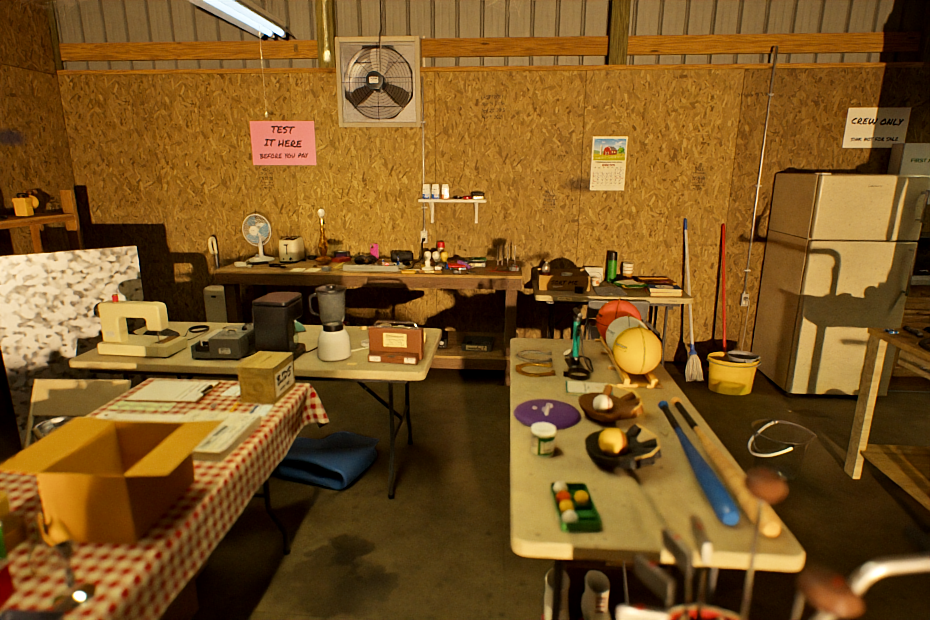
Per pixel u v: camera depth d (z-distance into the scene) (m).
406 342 2.839
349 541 2.625
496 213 4.813
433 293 5.033
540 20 4.543
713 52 4.466
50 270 3.329
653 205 4.694
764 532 1.493
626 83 4.479
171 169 4.943
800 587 0.814
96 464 1.644
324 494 2.998
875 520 2.795
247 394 2.330
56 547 1.244
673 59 4.537
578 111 4.559
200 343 2.908
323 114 4.724
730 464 1.764
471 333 5.011
